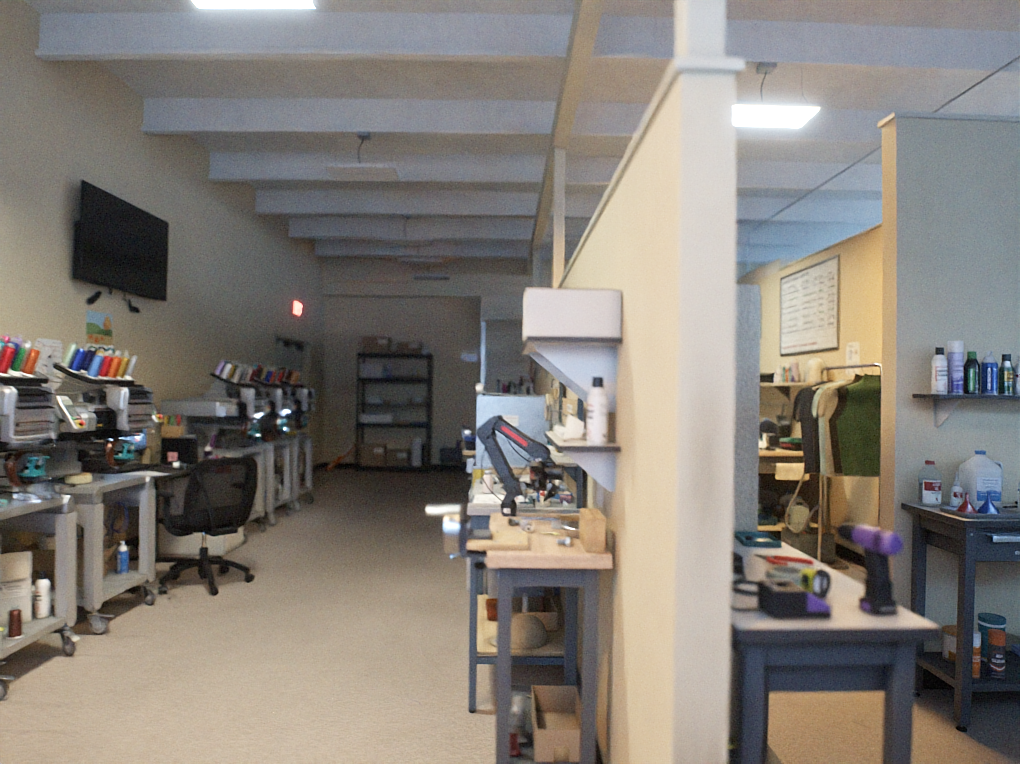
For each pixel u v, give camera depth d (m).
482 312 11.165
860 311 5.451
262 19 4.310
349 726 2.713
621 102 5.639
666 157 1.525
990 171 3.118
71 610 3.357
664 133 1.546
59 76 4.520
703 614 1.396
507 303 11.168
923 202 3.115
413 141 6.611
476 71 5.124
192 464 5.368
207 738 2.585
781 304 7.020
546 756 2.124
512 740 2.159
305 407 7.646
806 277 6.438
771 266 7.320
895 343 3.115
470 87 5.401
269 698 2.943
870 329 5.296
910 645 1.452
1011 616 3.102
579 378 2.177
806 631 1.416
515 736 2.160
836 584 1.747
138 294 5.464
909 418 3.106
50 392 3.150
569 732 2.125
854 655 1.460
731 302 1.401
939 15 4.186
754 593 1.649
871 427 4.520
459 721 2.774
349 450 11.065
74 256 4.668
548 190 6.542
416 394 11.588
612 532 2.201
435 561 5.391
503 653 2.080
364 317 11.593
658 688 1.522
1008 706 2.907
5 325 4.081
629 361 1.950
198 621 3.893
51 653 3.356
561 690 2.450
